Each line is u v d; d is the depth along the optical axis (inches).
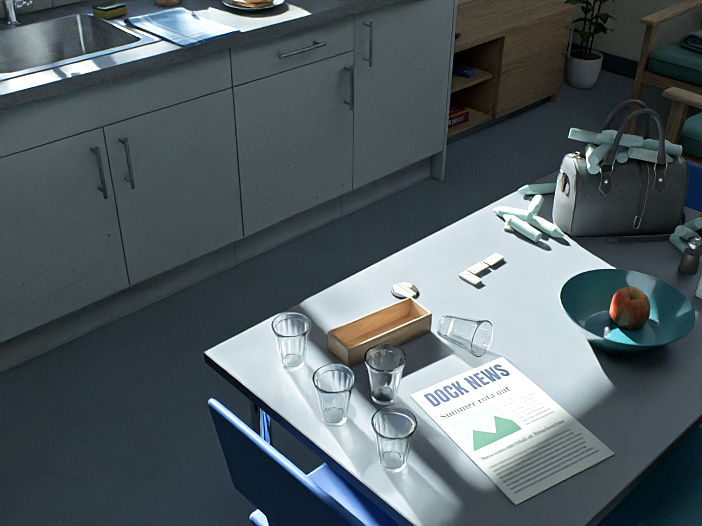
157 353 107.07
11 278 96.62
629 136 72.66
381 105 128.26
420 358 61.82
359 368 60.83
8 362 104.06
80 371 104.06
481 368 60.67
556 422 56.08
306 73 114.98
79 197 98.40
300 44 112.11
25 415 97.50
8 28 103.02
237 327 111.71
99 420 96.87
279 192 120.80
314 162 123.24
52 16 107.21
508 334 64.29
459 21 157.23
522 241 75.70
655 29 150.54
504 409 57.10
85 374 103.59
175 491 88.09
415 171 145.20
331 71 118.07
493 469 52.55
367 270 71.59
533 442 54.53
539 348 62.89
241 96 108.83
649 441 54.90
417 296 68.43
